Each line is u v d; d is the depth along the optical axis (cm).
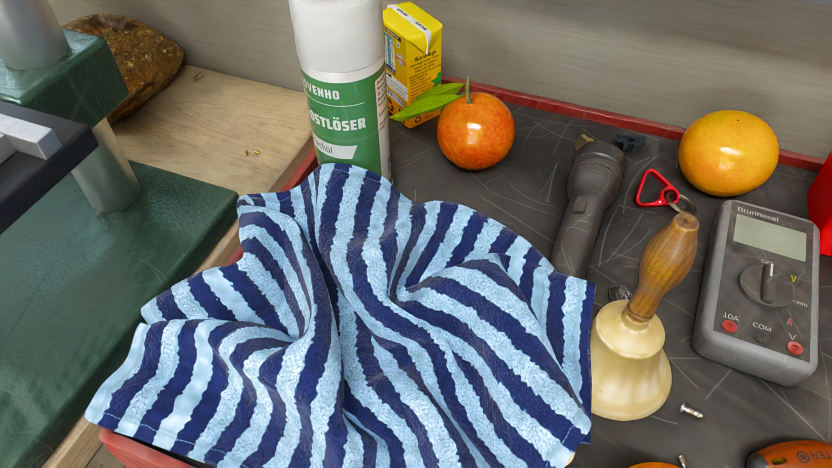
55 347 47.9
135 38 70.0
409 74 55.8
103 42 48.4
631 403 40.1
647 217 52.6
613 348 38.2
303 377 36.4
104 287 51.7
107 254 54.1
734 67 53.2
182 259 53.9
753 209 49.2
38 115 41.8
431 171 56.6
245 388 40.3
